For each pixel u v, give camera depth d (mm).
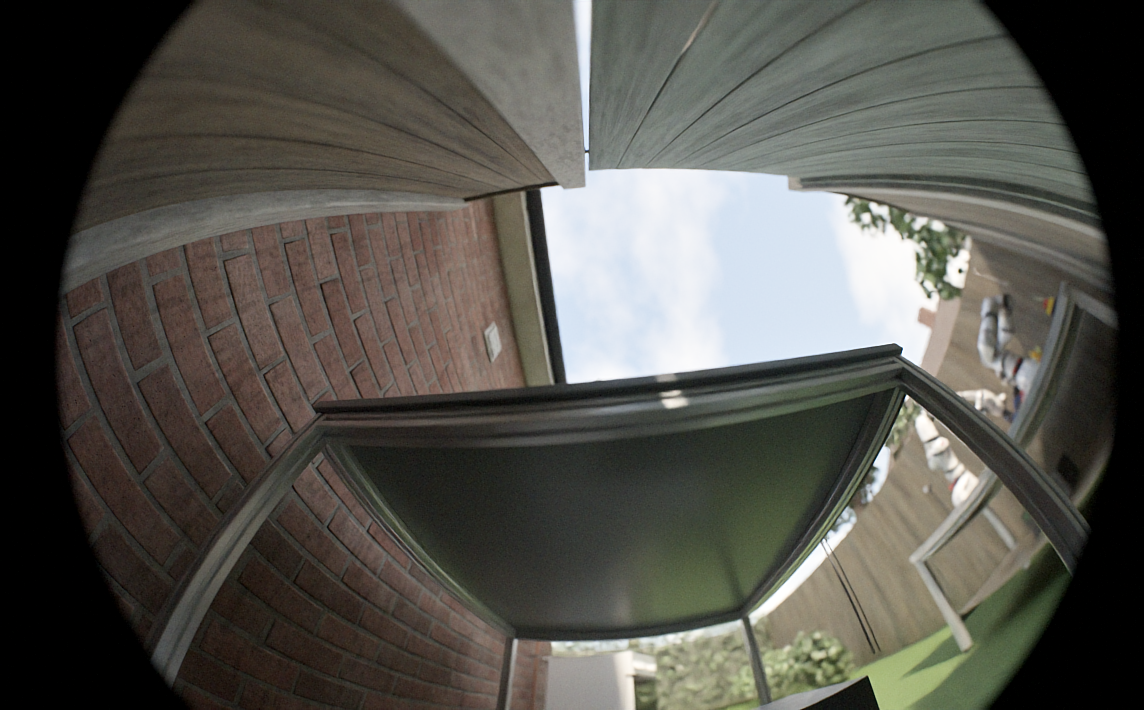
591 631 874
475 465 416
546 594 658
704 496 451
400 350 812
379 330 713
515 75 181
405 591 591
